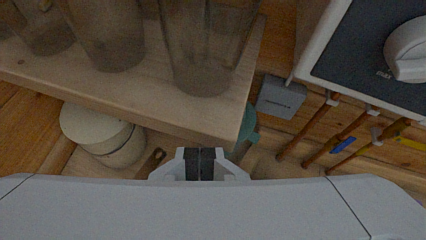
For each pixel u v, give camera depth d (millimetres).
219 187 84
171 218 68
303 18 175
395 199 75
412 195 547
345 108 398
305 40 151
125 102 180
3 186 71
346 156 503
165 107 181
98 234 58
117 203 72
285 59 349
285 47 329
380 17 105
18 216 60
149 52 217
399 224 63
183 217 68
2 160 330
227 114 183
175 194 79
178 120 175
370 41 119
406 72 97
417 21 95
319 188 84
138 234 60
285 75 379
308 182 88
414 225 63
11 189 71
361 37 119
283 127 516
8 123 326
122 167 516
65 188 75
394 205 72
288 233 63
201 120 177
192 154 125
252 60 225
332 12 115
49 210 64
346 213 70
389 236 61
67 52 210
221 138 173
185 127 175
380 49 120
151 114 176
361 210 71
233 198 78
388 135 355
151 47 222
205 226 65
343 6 109
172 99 186
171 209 71
